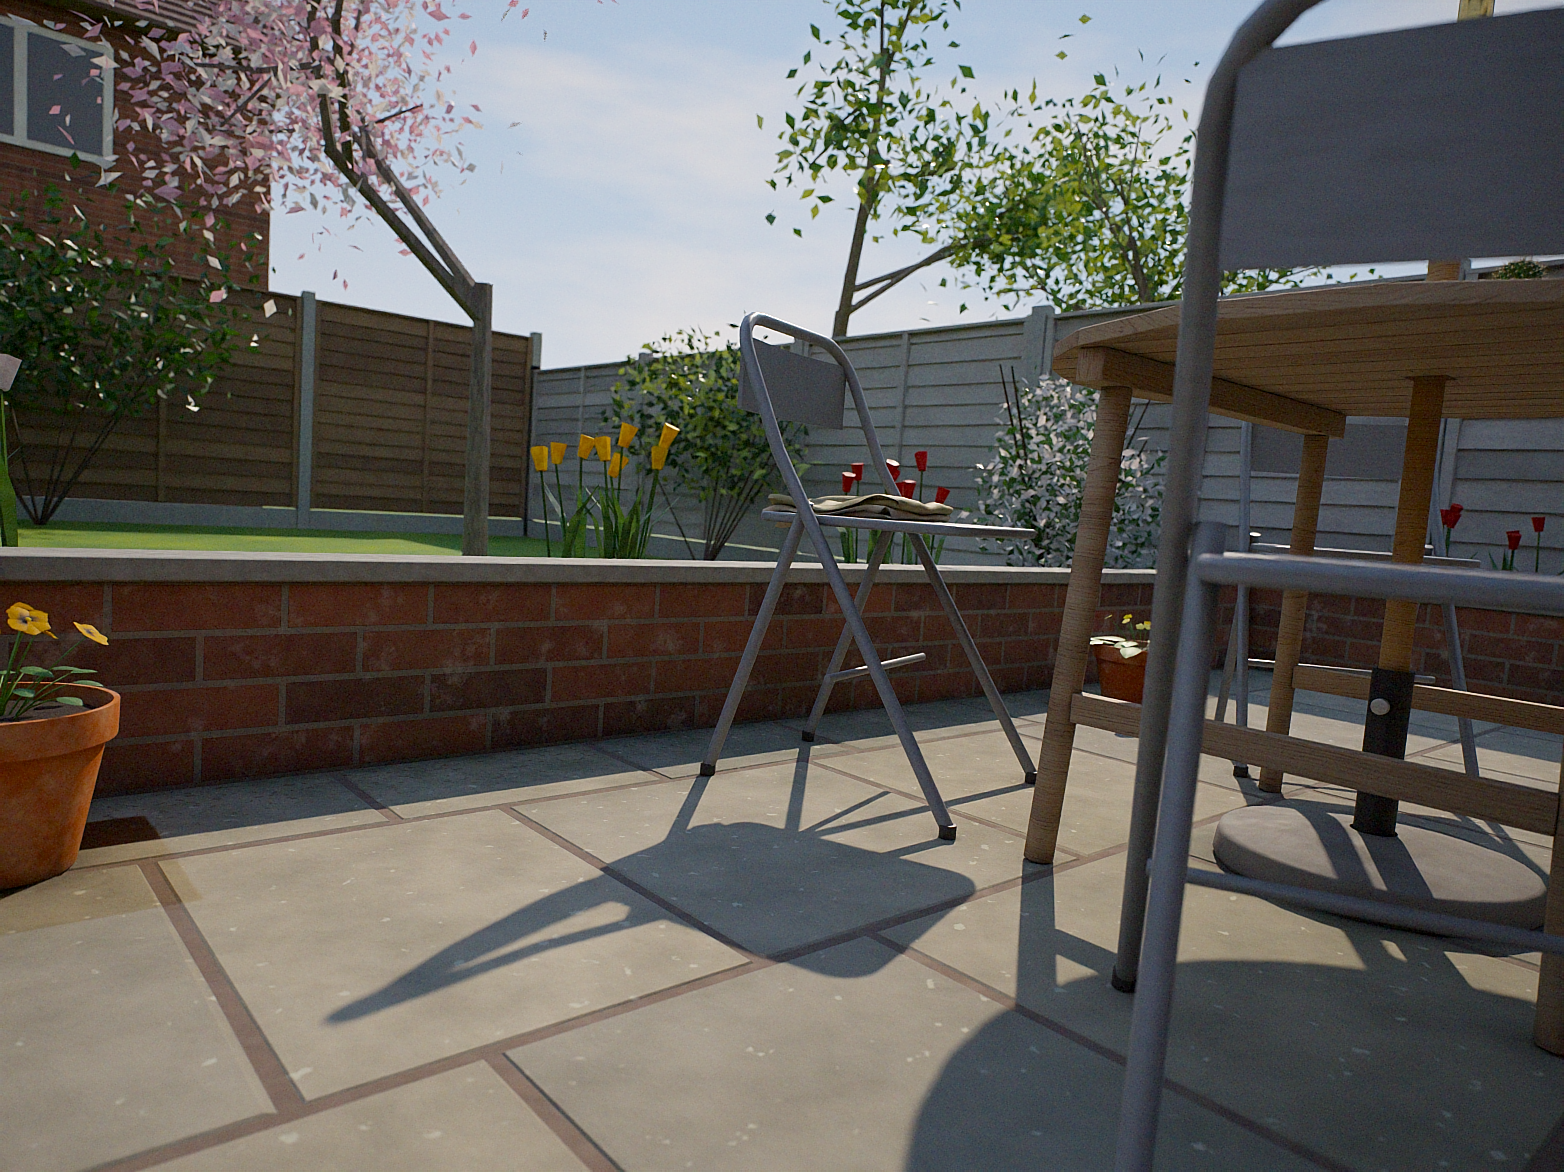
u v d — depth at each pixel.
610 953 1.042
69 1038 0.823
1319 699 3.046
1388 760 1.091
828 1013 0.950
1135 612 3.165
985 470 5.527
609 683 1.932
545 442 9.216
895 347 6.016
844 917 1.176
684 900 1.193
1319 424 1.759
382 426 8.533
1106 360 1.310
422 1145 0.722
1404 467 1.395
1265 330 1.146
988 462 5.502
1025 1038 0.930
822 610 2.278
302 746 1.578
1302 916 1.280
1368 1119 0.838
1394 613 1.399
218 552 1.551
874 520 1.560
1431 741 2.505
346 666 1.608
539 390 9.297
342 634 1.598
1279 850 1.379
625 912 1.146
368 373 8.418
